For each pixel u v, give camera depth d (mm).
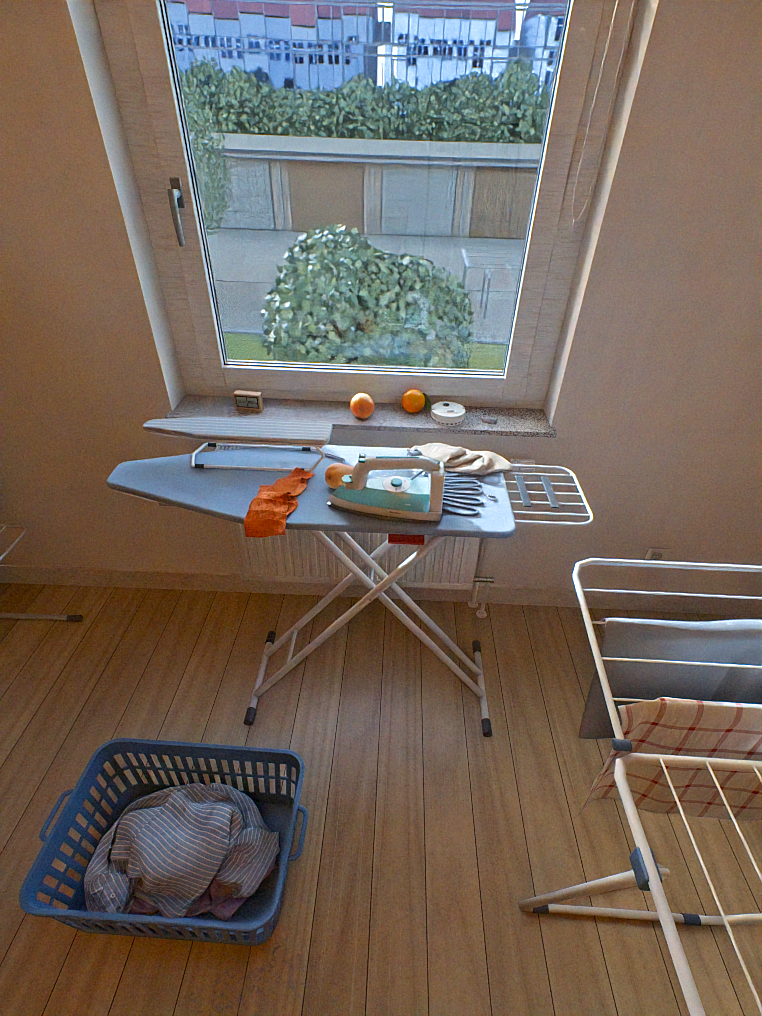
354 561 2015
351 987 1280
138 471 1410
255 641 2069
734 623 951
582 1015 1256
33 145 1346
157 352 1653
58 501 2025
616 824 1579
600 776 939
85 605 2197
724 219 1385
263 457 1483
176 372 1795
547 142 1390
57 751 1712
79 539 2139
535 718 1839
